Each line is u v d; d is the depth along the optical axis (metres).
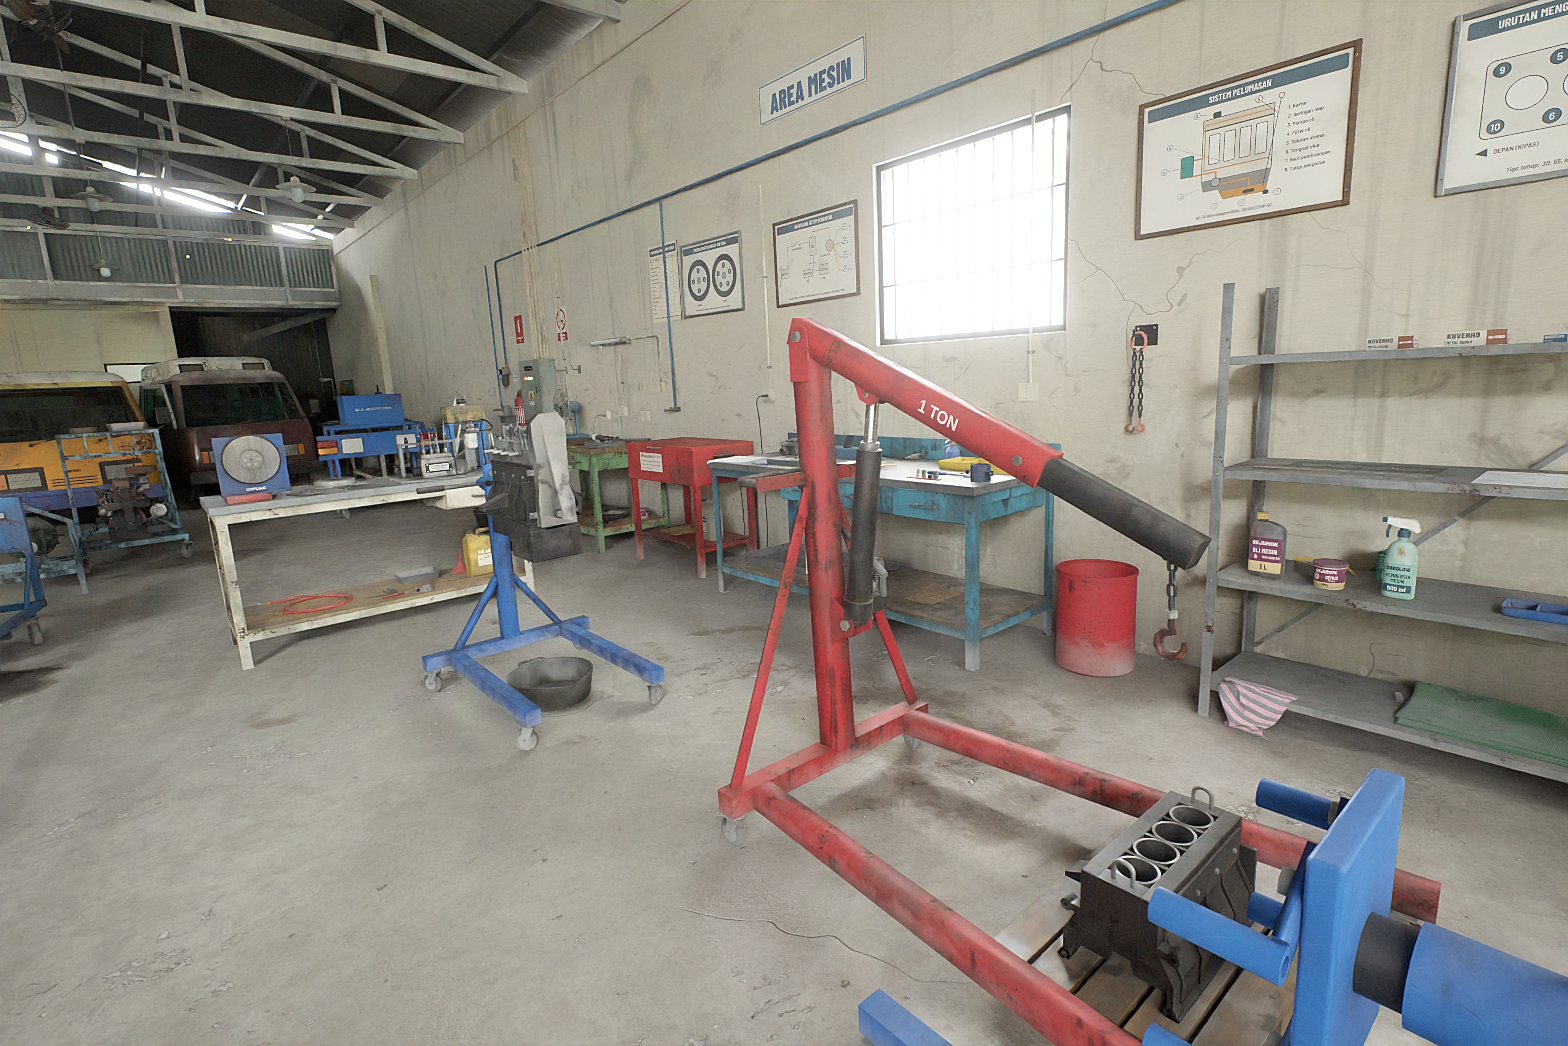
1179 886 1.518
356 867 2.230
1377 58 2.587
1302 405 2.909
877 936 1.860
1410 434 2.677
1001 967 1.509
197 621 4.802
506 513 3.147
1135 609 3.311
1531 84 2.320
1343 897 0.501
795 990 1.709
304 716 3.299
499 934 1.929
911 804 2.415
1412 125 2.546
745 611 4.469
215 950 1.921
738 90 5.058
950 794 2.461
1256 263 2.951
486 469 3.375
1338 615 2.927
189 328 15.471
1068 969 1.611
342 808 2.551
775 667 3.595
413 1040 1.626
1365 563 2.835
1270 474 2.612
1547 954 1.709
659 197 5.872
